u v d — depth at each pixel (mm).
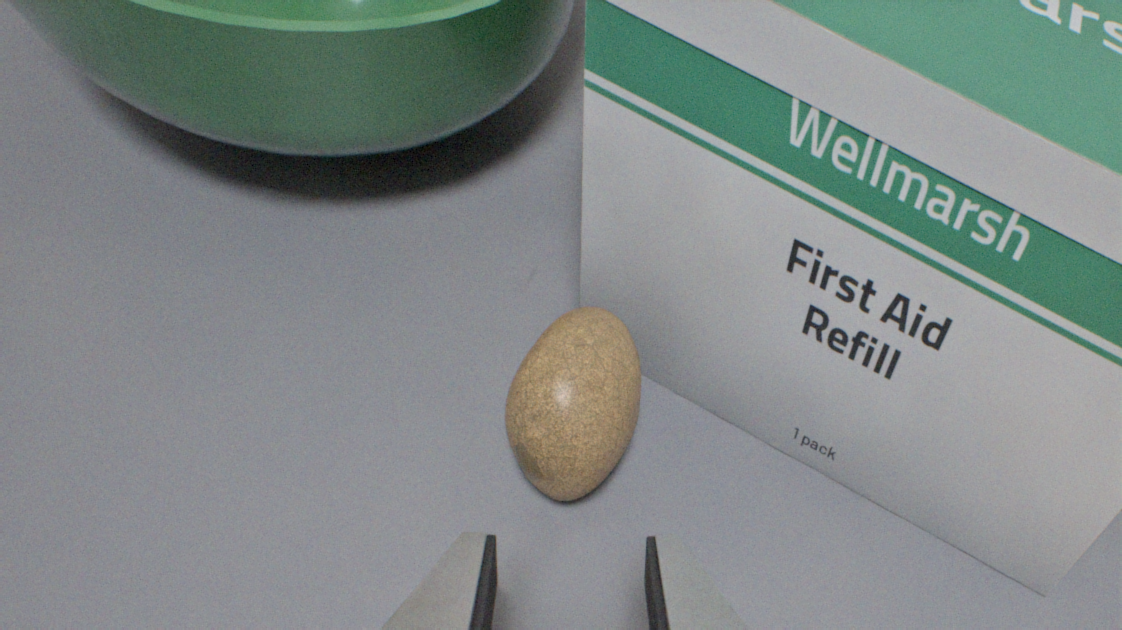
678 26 193
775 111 198
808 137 199
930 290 212
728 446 274
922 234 203
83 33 223
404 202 300
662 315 259
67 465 219
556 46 304
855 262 216
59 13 220
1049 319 204
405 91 248
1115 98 193
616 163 228
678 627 144
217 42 217
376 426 247
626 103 214
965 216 195
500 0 248
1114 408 213
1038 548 257
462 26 243
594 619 230
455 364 266
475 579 148
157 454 227
